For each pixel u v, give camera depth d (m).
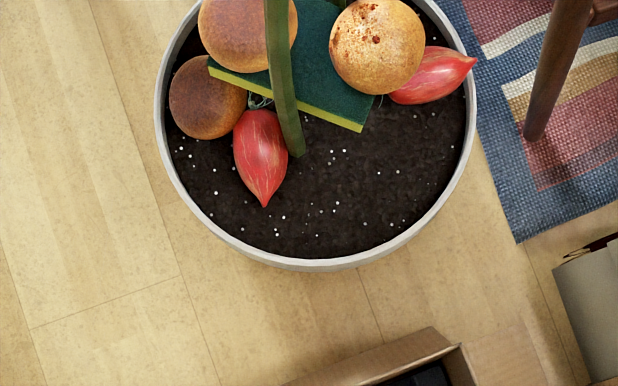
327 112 1.025
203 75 1.141
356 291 1.423
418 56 0.977
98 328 1.421
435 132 1.192
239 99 1.144
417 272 1.426
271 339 1.415
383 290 1.422
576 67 1.462
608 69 1.460
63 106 1.471
